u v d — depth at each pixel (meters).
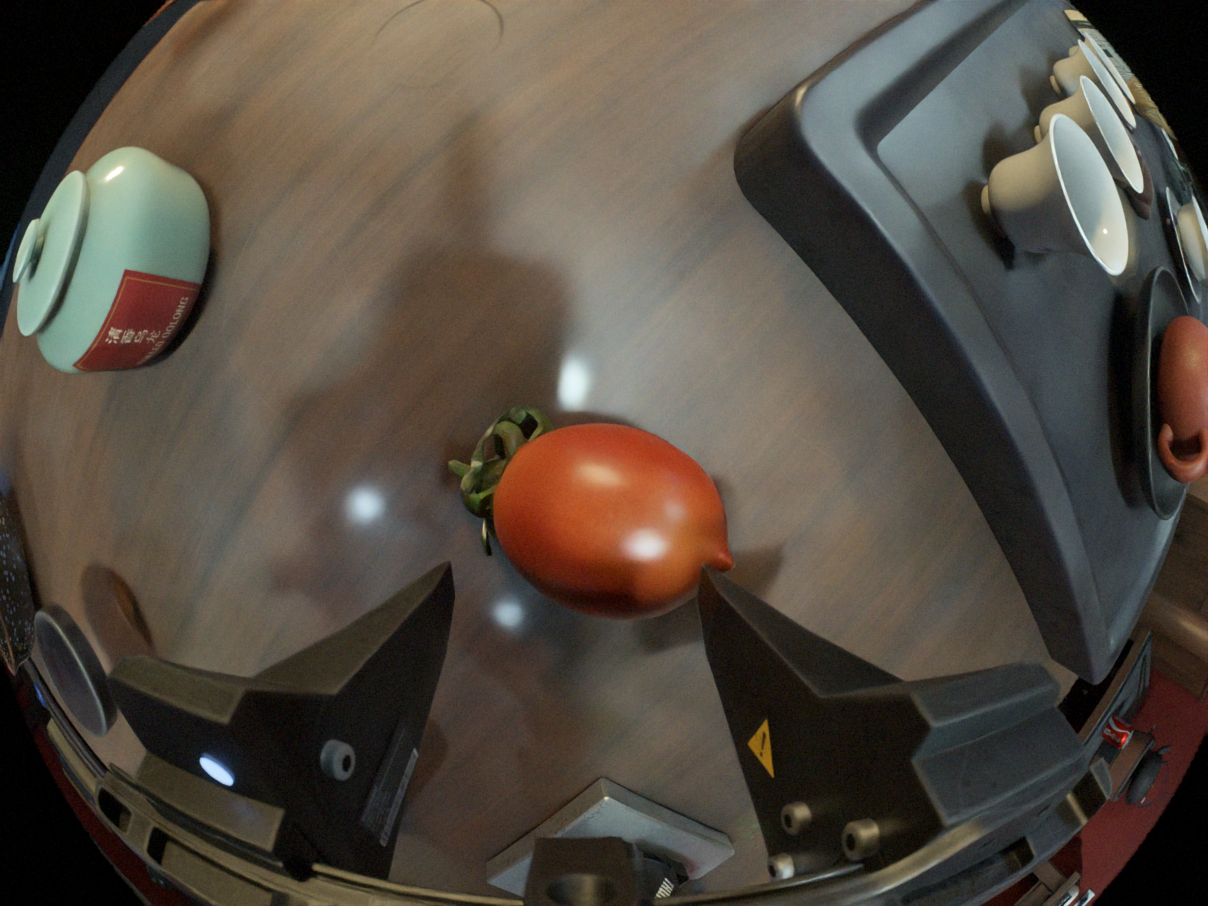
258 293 0.158
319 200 0.155
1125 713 0.763
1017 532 0.201
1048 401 0.173
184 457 0.162
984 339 0.149
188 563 0.169
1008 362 0.152
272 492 0.171
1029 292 0.163
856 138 0.130
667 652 0.206
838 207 0.141
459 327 0.173
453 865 0.214
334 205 0.157
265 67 0.136
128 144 0.123
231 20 0.120
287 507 0.173
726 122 0.173
